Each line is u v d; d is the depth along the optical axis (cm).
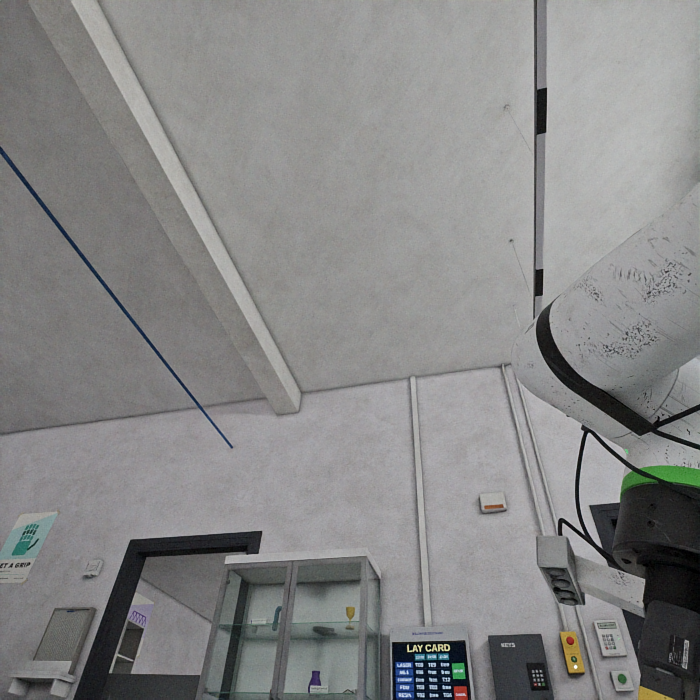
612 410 39.2
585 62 233.3
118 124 242.9
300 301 352.4
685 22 219.0
